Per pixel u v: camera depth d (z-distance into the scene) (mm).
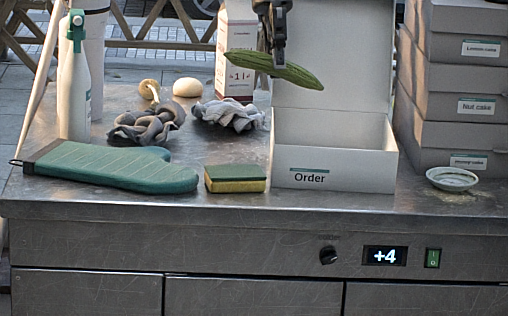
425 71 2104
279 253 2002
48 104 2424
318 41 2232
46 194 1953
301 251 2002
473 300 2049
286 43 2231
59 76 2309
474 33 2057
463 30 2055
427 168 2143
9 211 1939
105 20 2290
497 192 2087
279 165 2033
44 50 2428
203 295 2021
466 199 2045
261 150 2228
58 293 2008
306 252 2003
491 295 2047
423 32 2141
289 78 2080
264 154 2207
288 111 2227
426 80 2094
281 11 2043
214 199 1977
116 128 2210
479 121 2116
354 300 2038
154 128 2208
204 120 2320
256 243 1993
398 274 2026
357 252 2008
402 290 2035
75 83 2133
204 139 2269
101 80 2331
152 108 2385
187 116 2400
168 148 2208
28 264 1989
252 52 2059
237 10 2451
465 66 2073
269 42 2113
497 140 2126
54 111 2382
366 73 2231
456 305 2050
